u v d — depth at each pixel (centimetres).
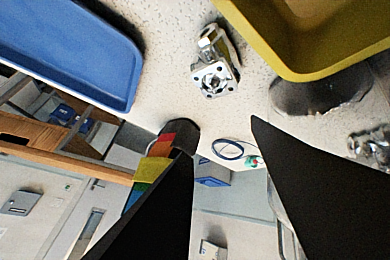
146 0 14.8
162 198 6.7
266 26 11.1
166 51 18.9
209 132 33.7
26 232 159.0
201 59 15.4
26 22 20.3
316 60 11.9
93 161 82.3
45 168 179.4
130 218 5.6
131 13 16.1
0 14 20.2
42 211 168.3
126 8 15.8
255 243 95.7
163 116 32.5
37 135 84.0
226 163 47.9
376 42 9.4
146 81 24.4
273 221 92.0
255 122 5.8
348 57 10.3
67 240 171.3
